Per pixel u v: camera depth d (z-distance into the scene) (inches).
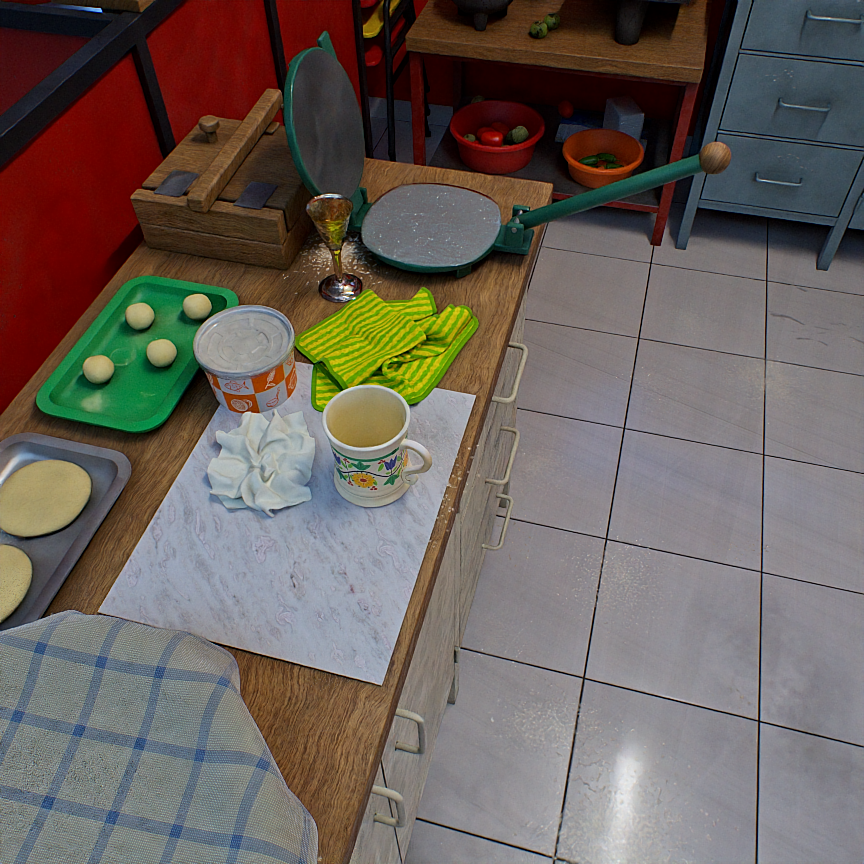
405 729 40.48
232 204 43.59
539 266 98.42
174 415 38.51
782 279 96.17
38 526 33.89
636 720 62.80
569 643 66.97
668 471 78.19
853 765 60.39
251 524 34.33
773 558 71.85
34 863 21.82
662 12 90.92
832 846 56.91
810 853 56.65
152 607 31.89
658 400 84.10
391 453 32.53
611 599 69.54
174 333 41.97
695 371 86.69
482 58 87.64
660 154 103.83
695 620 68.13
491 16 90.94
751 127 86.59
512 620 68.37
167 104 52.01
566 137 106.76
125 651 24.56
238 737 22.72
